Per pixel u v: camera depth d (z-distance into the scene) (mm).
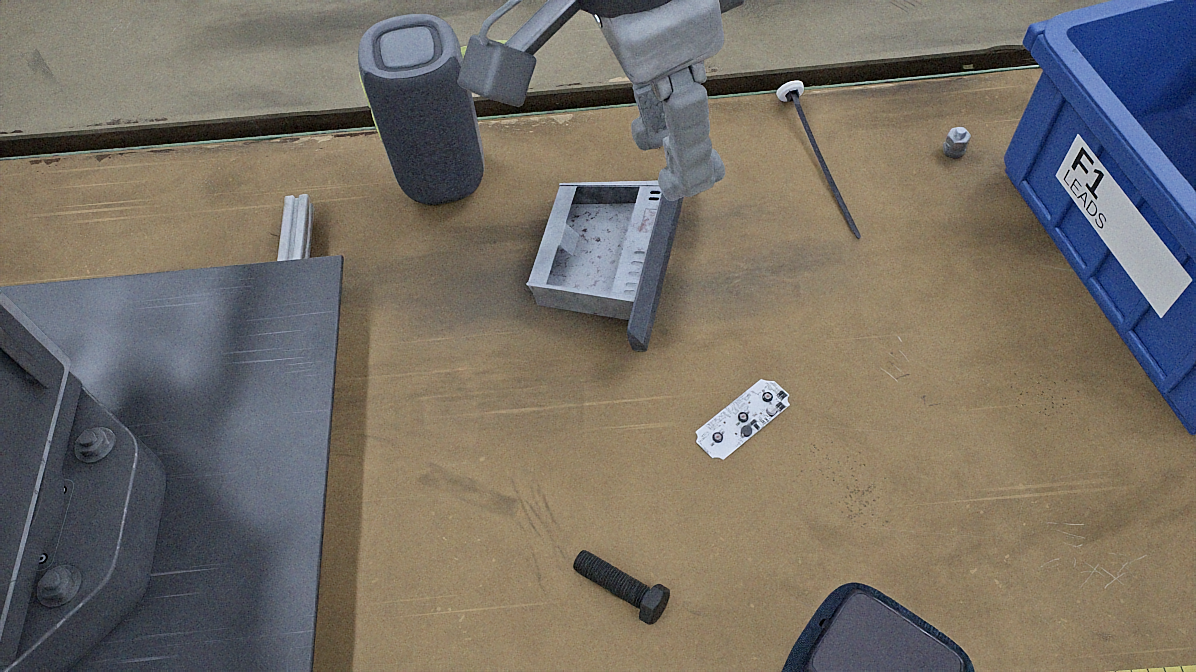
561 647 634
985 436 699
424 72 711
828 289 774
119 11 1000
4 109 931
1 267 828
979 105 872
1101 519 663
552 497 691
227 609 628
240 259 820
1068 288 763
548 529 678
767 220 814
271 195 857
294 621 621
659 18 419
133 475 633
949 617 633
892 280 776
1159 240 647
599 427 719
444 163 783
